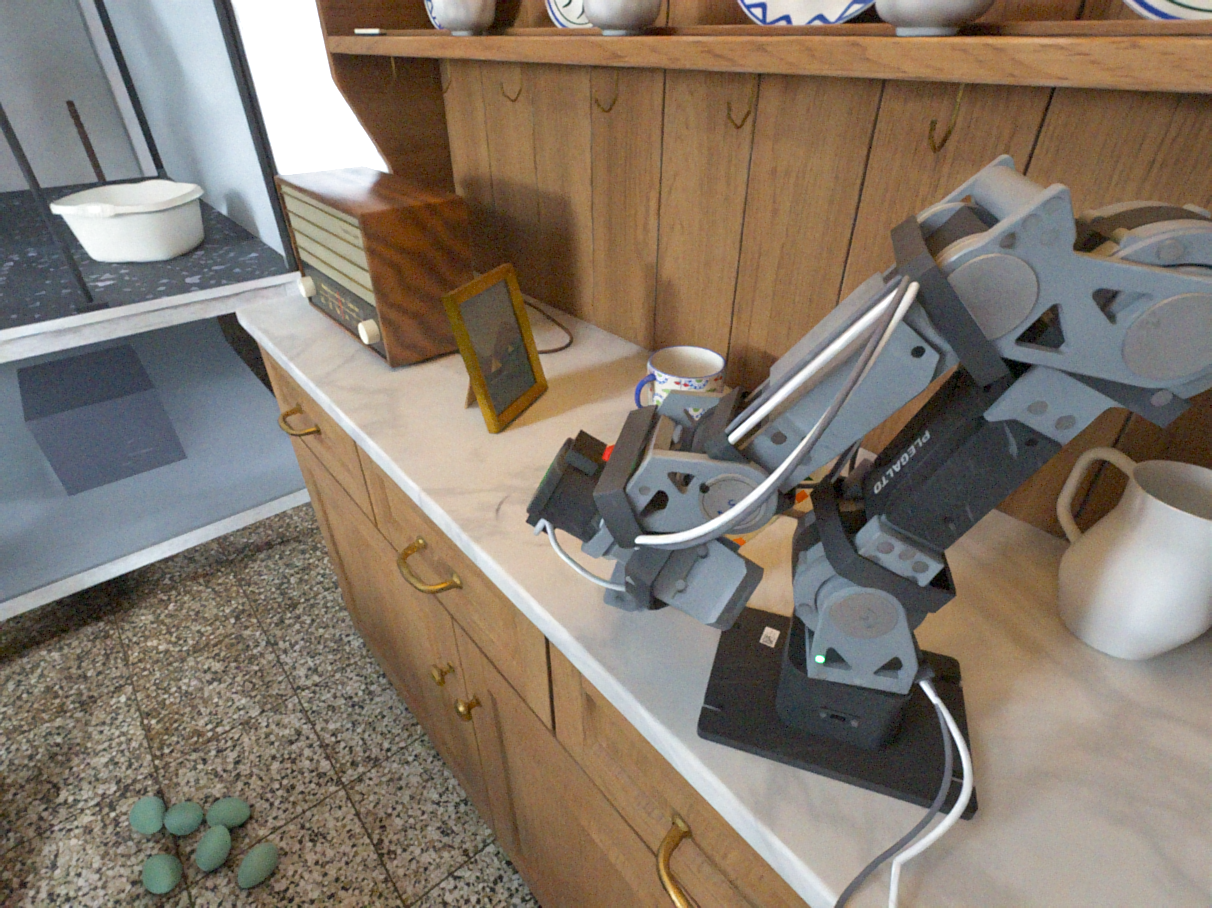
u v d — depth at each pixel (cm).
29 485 191.3
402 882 122.7
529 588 57.1
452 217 88.4
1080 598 49.7
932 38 38.7
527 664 67.6
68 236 191.8
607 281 100.7
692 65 52.1
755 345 82.5
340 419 84.8
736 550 39.0
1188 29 37.3
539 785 82.1
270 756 144.3
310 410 106.8
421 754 144.5
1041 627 53.2
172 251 169.4
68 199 167.0
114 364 202.1
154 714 153.3
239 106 154.8
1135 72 32.4
